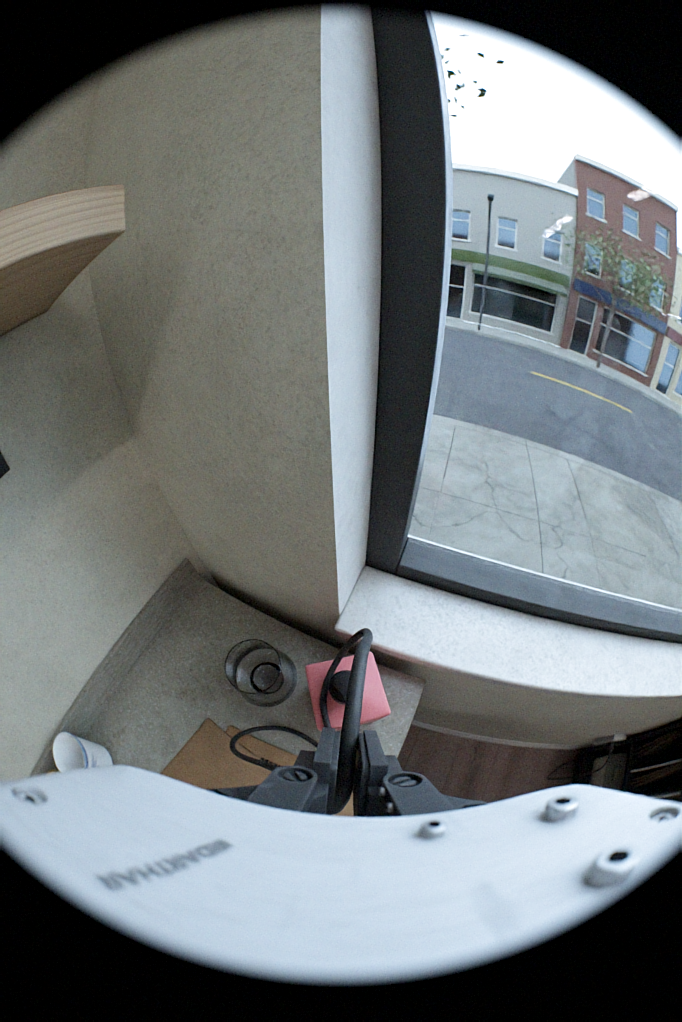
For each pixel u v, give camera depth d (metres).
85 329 0.193
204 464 0.275
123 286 0.162
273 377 0.173
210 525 0.368
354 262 0.138
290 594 0.398
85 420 0.236
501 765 0.703
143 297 0.164
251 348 0.164
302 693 0.347
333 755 0.063
